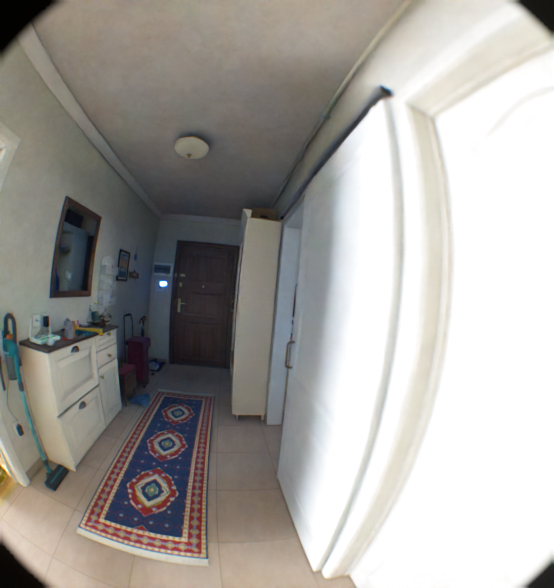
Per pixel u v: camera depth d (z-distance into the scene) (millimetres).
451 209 521
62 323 1273
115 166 1687
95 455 1089
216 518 925
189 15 406
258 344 2279
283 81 943
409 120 514
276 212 2775
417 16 280
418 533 375
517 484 190
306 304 1221
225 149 1719
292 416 1256
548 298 247
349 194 822
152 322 3580
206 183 2412
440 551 260
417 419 529
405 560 345
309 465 917
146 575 348
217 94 1043
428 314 517
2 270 582
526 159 252
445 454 430
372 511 521
